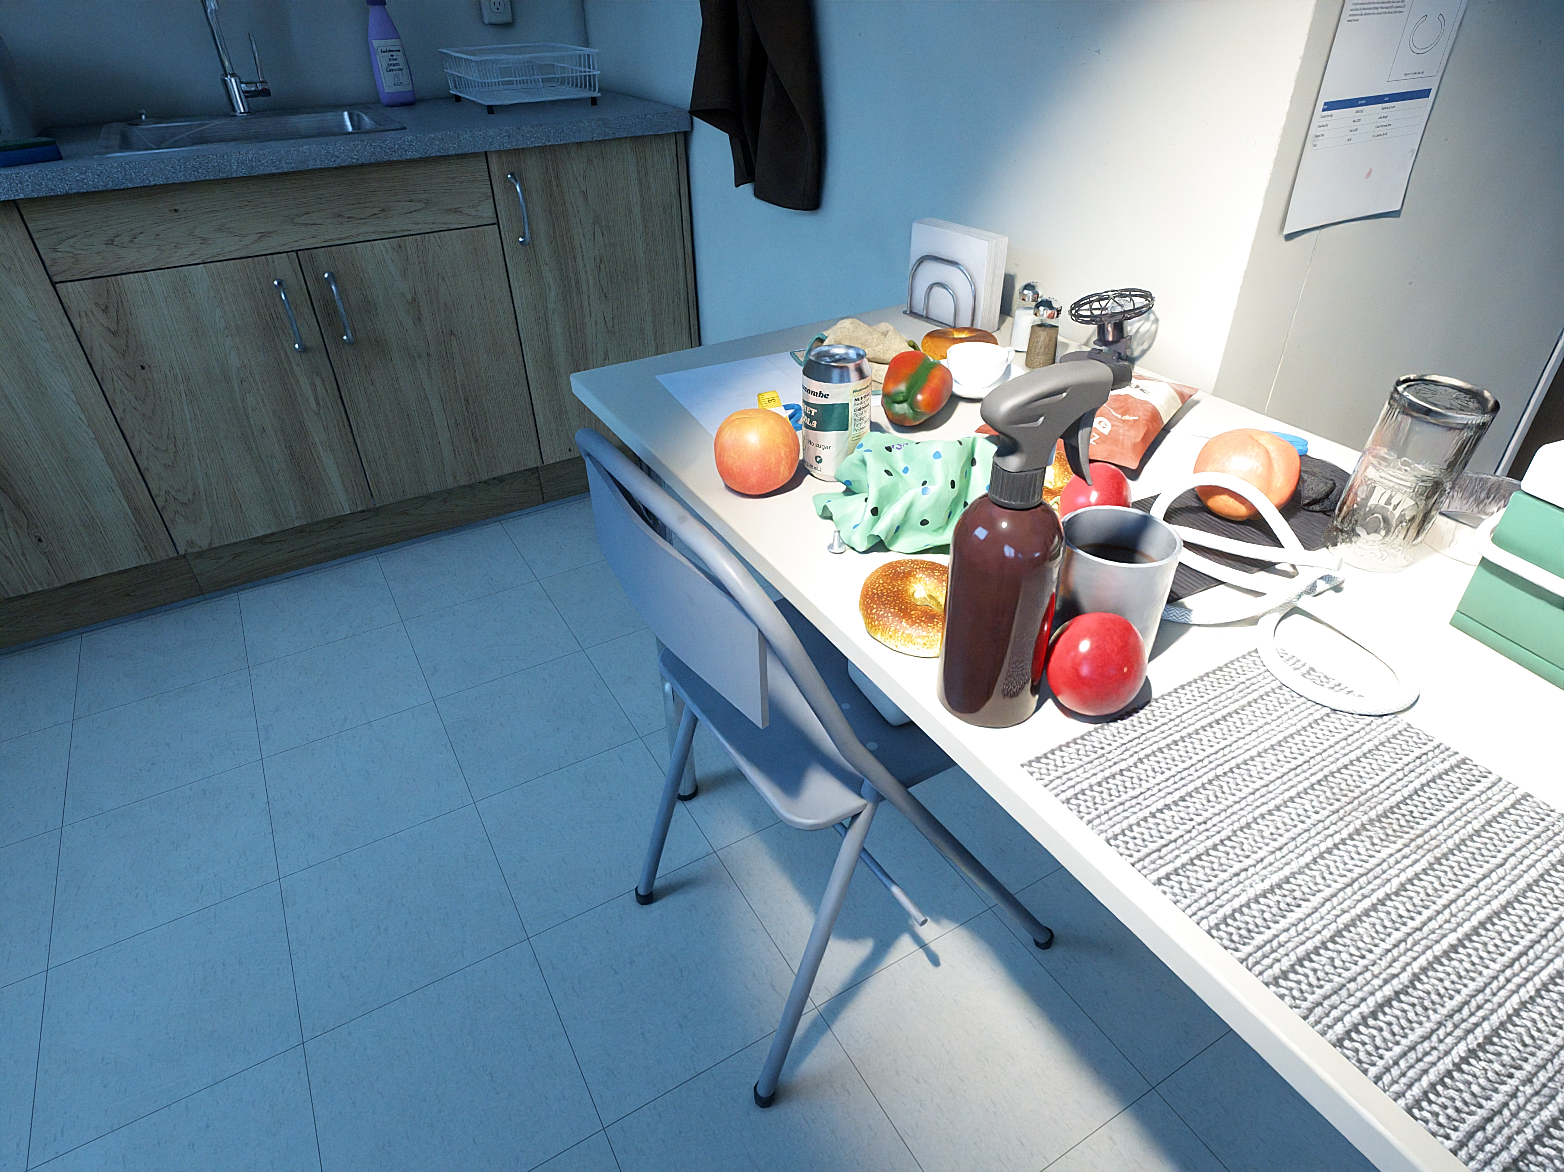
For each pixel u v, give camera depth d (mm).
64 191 1526
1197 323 1065
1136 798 548
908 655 669
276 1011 1235
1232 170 974
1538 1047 418
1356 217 1052
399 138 1731
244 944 1322
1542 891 488
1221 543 747
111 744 1675
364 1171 1067
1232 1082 1132
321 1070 1167
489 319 2018
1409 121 1011
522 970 1278
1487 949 460
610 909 1359
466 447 2133
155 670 1853
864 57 1438
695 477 910
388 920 1351
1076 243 1184
